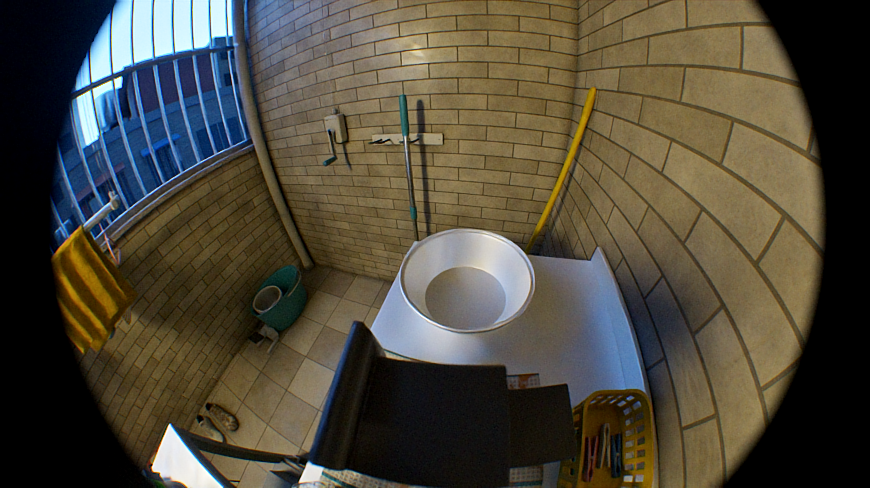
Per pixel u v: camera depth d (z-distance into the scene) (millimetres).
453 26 617
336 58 762
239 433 528
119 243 290
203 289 781
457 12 580
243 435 528
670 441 85
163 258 542
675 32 131
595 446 155
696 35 93
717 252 126
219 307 878
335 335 1180
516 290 395
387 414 107
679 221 206
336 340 1152
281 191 1332
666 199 238
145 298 407
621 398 187
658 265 246
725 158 111
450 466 78
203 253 797
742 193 88
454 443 91
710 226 142
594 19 374
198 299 739
